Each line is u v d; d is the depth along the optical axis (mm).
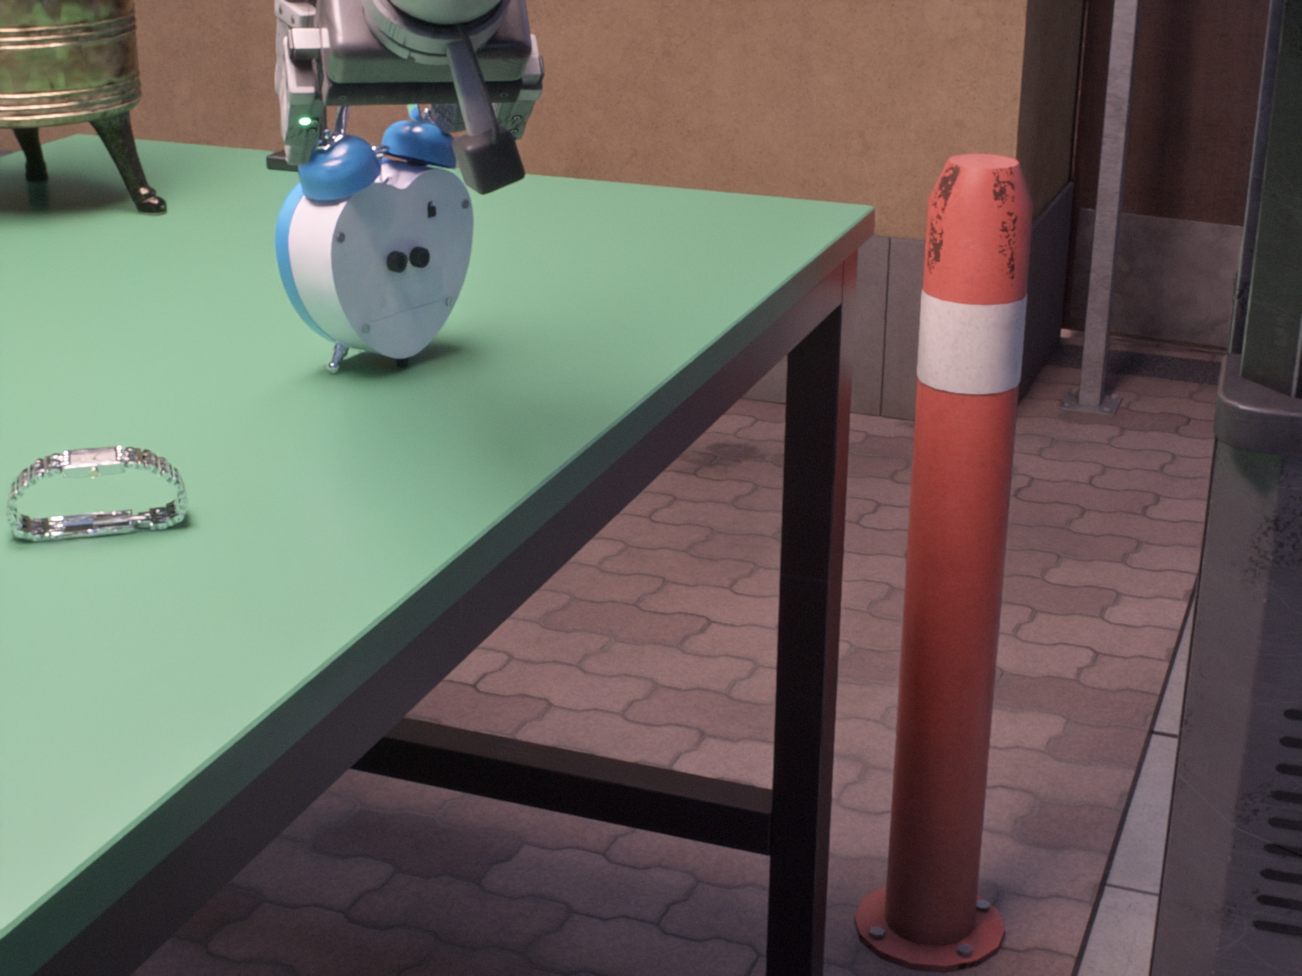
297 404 1082
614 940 1915
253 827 767
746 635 2563
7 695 755
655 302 1281
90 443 1021
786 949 1759
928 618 1775
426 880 2012
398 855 2056
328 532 911
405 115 3533
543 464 997
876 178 3252
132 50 1476
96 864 650
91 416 1061
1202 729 710
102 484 966
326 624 818
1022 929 1938
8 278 1324
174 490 959
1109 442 3273
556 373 1138
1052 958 1892
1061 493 3051
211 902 1969
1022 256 1658
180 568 870
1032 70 3190
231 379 1123
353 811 2138
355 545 897
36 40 1399
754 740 2297
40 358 1157
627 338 1204
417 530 914
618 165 3414
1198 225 3658
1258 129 682
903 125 3204
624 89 3361
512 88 941
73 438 1028
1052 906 1976
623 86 3360
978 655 1784
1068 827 2120
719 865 2044
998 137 3154
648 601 2661
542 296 1292
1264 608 672
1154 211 3688
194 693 758
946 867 1861
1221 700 699
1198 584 737
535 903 1974
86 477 975
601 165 3425
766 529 2904
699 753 2267
